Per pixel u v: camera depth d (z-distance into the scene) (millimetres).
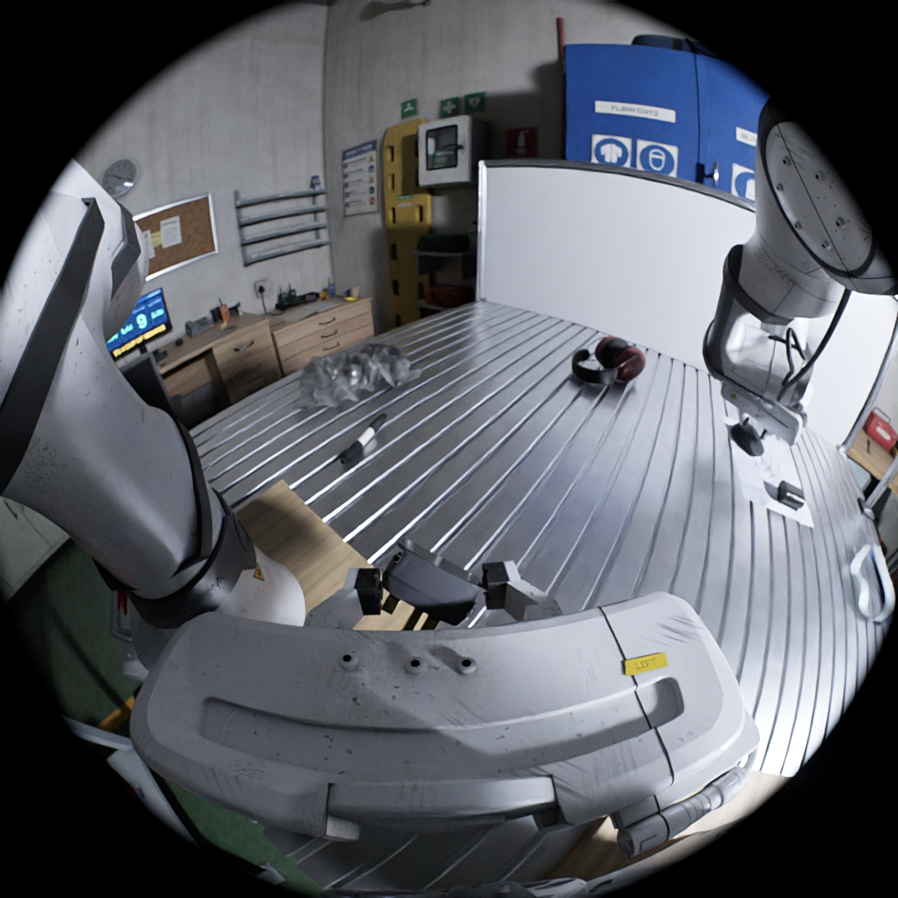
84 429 70
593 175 668
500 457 480
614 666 74
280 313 2188
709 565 311
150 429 119
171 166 993
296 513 372
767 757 94
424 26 757
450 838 118
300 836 100
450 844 113
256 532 345
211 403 2189
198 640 76
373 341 844
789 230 97
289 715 60
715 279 617
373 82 1220
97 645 671
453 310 1068
